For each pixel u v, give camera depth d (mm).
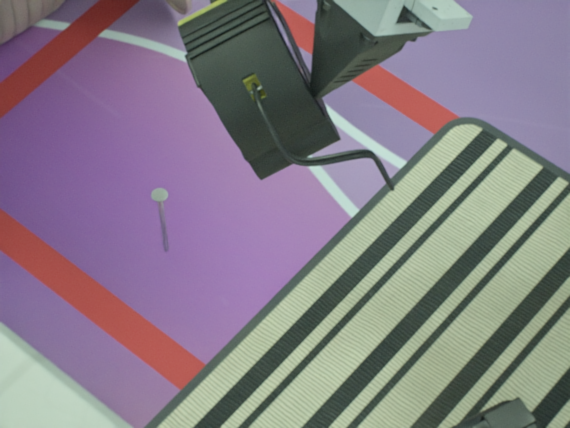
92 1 1065
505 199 965
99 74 1029
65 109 1012
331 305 923
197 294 932
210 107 1012
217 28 730
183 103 1014
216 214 965
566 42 1041
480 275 934
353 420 880
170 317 923
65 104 1015
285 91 722
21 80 1026
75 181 980
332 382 894
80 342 914
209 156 990
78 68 1032
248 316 923
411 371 897
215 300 930
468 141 990
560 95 1015
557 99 1014
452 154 985
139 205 969
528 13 1056
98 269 943
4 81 1026
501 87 1020
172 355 909
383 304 923
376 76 1025
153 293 933
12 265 945
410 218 957
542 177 974
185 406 886
